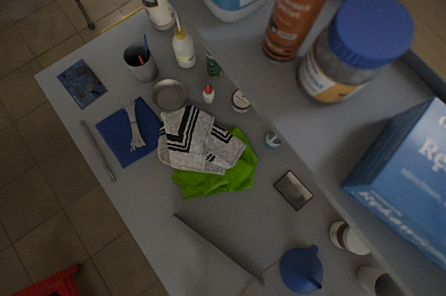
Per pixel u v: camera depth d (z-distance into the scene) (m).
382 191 0.230
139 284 1.342
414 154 0.238
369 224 0.283
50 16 1.721
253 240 0.674
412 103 0.314
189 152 0.697
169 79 0.753
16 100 1.585
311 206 0.693
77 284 1.345
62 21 1.711
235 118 0.751
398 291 0.575
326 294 0.643
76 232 1.407
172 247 0.672
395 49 0.216
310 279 0.569
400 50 0.216
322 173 0.296
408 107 0.313
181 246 0.672
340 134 0.306
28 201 1.445
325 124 0.309
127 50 0.703
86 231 1.405
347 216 0.286
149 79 0.762
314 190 0.702
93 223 1.415
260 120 0.749
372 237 0.280
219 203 0.697
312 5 0.227
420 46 0.475
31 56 1.654
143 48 0.719
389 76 0.323
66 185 1.463
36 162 1.498
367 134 0.306
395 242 0.278
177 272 0.658
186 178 0.710
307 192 0.696
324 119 0.311
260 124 0.747
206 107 0.760
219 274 0.656
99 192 1.453
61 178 1.473
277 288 0.647
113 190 0.707
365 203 0.273
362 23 0.222
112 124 0.749
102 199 1.444
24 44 1.674
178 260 0.665
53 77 0.786
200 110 0.733
